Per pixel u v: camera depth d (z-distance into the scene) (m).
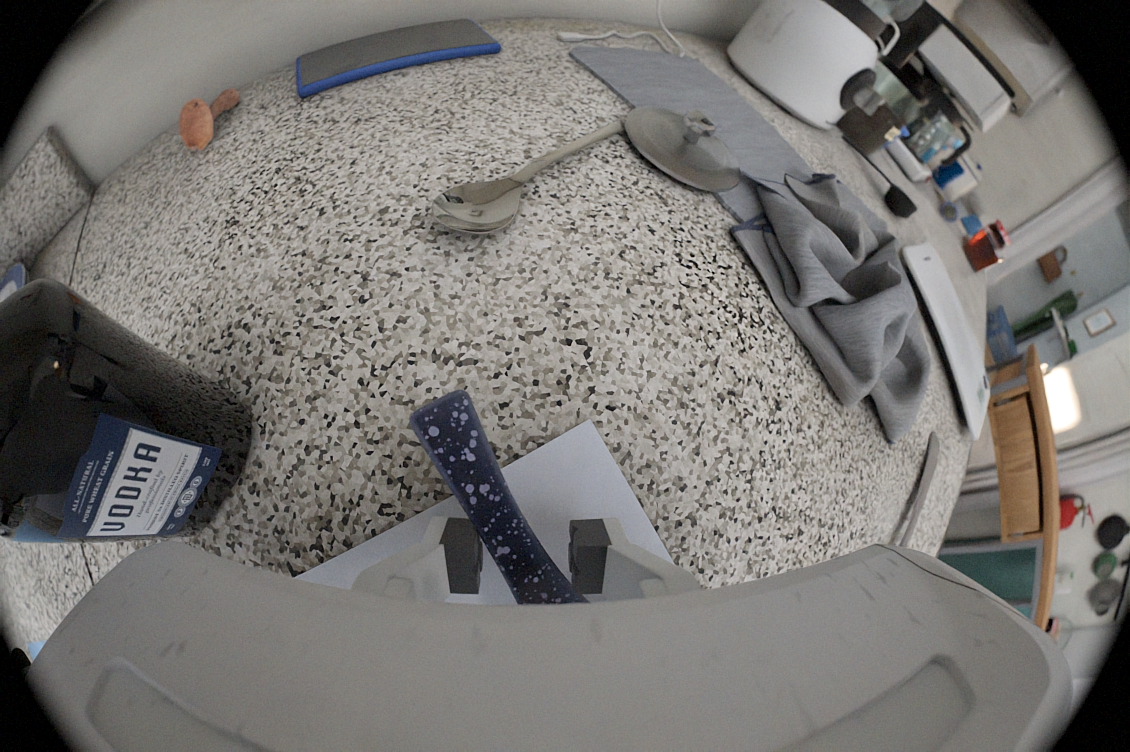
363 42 0.169
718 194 0.194
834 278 0.195
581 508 0.131
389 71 0.175
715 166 0.190
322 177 0.143
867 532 0.162
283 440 0.112
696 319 0.166
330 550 0.106
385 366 0.128
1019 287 1.291
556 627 0.053
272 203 0.133
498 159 0.167
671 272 0.170
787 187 0.217
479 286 0.145
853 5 0.142
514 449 0.132
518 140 0.174
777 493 0.152
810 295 0.165
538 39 0.221
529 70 0.201
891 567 0.056
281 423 0.113
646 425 0.146
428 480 0.122
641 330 0.157
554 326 0.148
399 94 0.169
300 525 0.106
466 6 0.202
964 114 0.475
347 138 0.152
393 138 0.158
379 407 0.124
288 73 0.160
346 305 0.131
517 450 0.132
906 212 0.282
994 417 0.499
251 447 0.107
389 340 0.131
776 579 0.063
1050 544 0.271
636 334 0.156
